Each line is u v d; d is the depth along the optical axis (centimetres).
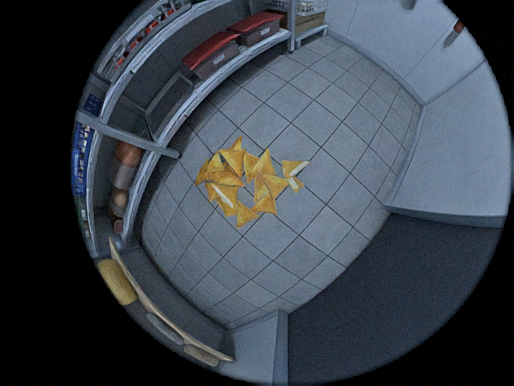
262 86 72.1
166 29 13.5
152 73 37.8
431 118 56.0
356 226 61.1
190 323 27.5
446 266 12.2
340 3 46.3
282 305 52.3
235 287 53.7
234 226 60.2
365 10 41.3
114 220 27.5
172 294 41.8
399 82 76.3
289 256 58.4
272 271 56.7
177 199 61.0
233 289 53.4
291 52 75.9
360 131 68.9
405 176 58.8
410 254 30.8
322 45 80.4
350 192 63.8
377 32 53.3
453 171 26.4
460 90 26.0
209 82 50.4
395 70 70.9
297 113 69.5
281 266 57.5
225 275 55.0
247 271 56.2
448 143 34.2
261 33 50.2
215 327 39.0
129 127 42.2
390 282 28.4
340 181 64.5
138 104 41.2
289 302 53.0
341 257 58.4
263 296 53.4
